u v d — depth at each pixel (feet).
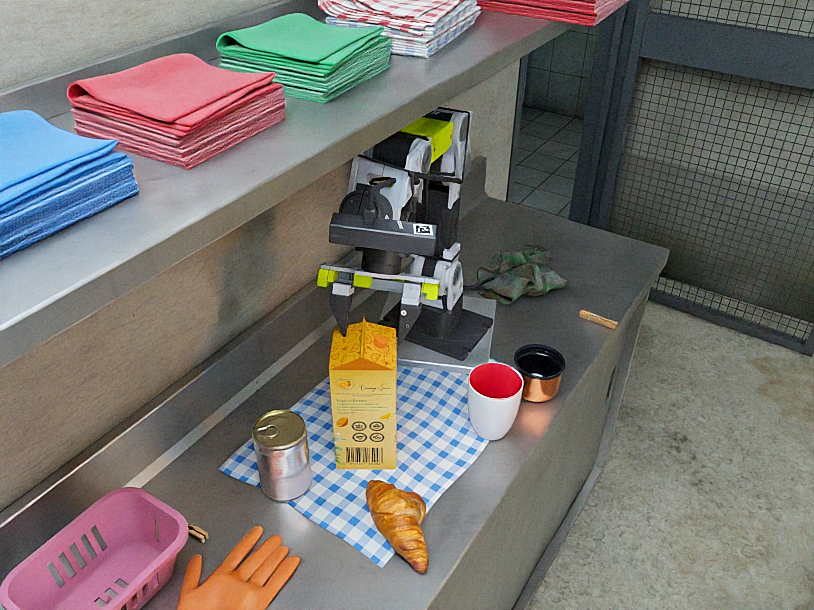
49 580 2.892
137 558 3.118
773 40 7.159
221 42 2.728
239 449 3.627
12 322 1.579
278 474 3.255
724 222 9.099
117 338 3.152
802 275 8.894
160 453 3.536
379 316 4.530
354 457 3.474
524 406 3.889
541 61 14.371
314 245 4.182
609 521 6.689
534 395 3.839
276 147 2.314
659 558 6.375
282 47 2.655
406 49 3.051
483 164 5.627
